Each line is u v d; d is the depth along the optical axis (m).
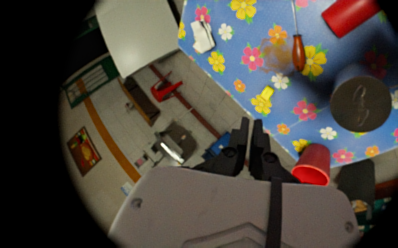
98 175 1.327
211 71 0.449
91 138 1.472
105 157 1.491
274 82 0.336
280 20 0.236
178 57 1.806
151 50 1.199
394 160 0.755
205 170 0.078
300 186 0.051
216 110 2.034
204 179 0.052
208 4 0.297
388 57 0.145
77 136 1.335
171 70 2.141
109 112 1.764
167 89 2.007
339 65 0.219
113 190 1.357
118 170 1.518
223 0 0.271
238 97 0.448
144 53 1.178
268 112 0.409
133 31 1.050
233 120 1.925
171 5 1.274
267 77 0.339
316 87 0.276
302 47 0.230
